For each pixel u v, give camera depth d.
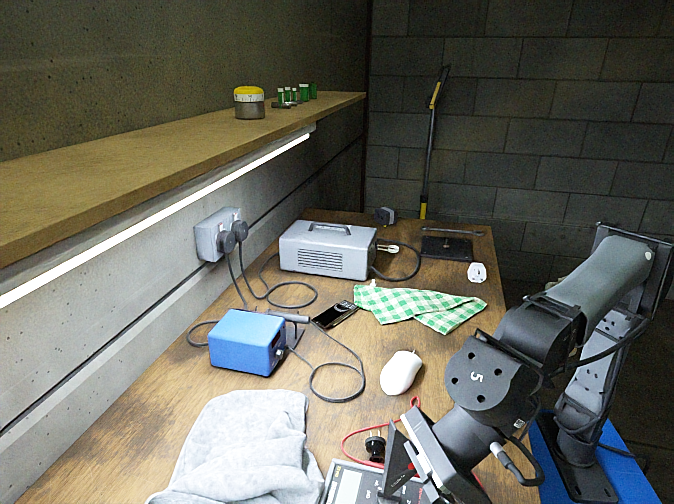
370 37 2.642
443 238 1.466
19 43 0.544
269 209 1.429
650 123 2.485
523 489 0.634
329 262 1.191
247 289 1.158
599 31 2.366
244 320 0.877
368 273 1.211
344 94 1.437
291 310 1.066
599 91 2.481
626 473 0.752
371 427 0.732
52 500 0.611
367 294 1.104
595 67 2.439
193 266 0.999
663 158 2.541
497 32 2.490
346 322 1.022
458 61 2.603
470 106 2.689
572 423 0.710
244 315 0.894
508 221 2.924
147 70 0.774
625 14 2.307
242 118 0.883
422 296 1.082
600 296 0.476
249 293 1.139
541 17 2.407
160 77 0.810
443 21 2.537
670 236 2.704
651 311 0.575
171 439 0.709
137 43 0.742
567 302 0.466
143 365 0.863
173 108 0.859
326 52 1.804
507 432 0.432
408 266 1.293
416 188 2.993
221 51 1.007
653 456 1.741
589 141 2.599
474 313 1.051
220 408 0.745
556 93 2.541
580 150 2.636
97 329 0.730
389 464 0.500
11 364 0.585
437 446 0.434
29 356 0.610
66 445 0.695
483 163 2.810
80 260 0.395
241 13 1.077
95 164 0.527
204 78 0.952
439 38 2.579
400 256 1.356
